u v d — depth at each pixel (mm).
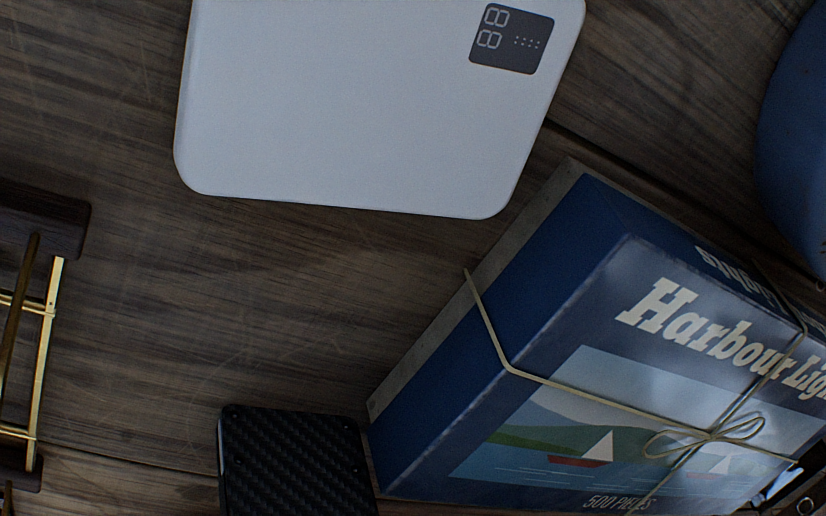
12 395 209
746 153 217
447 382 212
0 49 135
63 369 207
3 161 154
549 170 202
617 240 169
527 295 193
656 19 174
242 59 139
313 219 193
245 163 156
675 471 271
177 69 153
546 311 184
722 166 218
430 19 143
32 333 194
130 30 143
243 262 197
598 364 201
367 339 232
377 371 244
